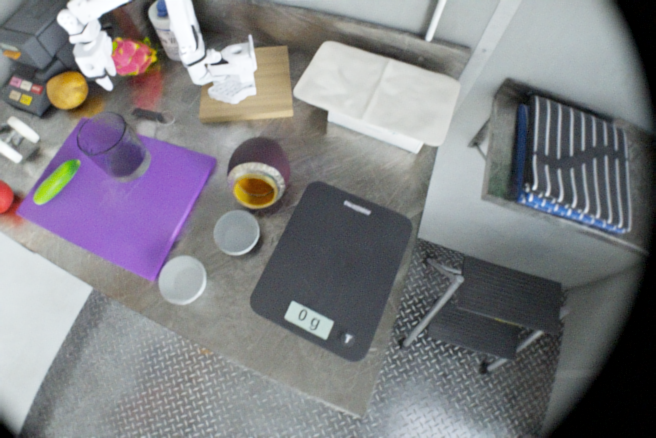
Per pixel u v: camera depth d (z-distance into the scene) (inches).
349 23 22.19
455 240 46.28
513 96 22.07
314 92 21.17
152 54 26.52
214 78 23.55
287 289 17.40
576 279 41.35
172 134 23.51
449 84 20.80
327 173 21.27
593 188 17.32
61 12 16.65
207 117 23.24
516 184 19.14
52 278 41.19
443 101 20.20
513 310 32.96
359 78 21.62
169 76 26.26
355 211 19.20
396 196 20.23
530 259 41.99
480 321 39.97
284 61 25.31
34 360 41.14
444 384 43.75
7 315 35.27
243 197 18.71
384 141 22.14
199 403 44.68
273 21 24.63
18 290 36.19
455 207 38.61
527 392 41.81
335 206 19.42
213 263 18.99
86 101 25.67
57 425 43.18
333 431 42.09
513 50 19.44
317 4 22.69
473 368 44.35
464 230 42.62
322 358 16.34
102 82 21.62
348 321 16.46
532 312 32.64
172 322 17.58
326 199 19.67
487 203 35.13
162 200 20.54
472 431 40.35
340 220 19.00
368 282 17.30
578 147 18.76
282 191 18.37
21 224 20.87
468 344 38.79
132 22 24.70
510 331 38.97
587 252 34.67
